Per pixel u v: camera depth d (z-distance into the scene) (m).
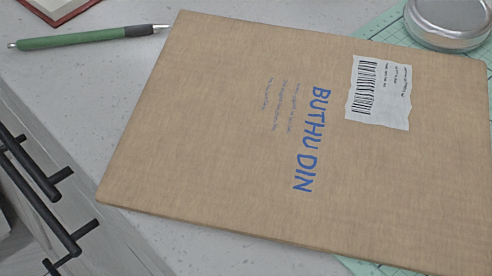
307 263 0.399
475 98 0.490
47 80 0.498
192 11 0.554
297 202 0.421
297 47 0.524
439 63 0.515
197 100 0.481
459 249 0.401
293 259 0.400
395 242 0.403
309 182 0.432
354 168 0.441
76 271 1.110
